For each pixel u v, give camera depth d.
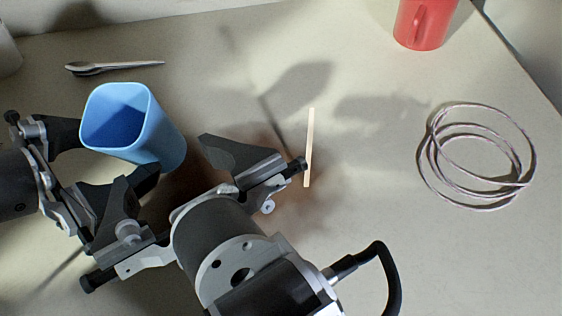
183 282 0.460
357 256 0.259
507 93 0.618
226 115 0.601
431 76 0.641
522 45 0.690
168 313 0.441
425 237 0.487
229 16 0.734
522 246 0.479
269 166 0.337
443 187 0.526
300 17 0.730
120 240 0.304
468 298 0.446
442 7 0.607
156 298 0.451
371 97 0.617
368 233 0.491
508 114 0.594
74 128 0.419
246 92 0.627
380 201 0.516
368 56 0.669
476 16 0.724
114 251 0.302
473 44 0.682
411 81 0.635
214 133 0.582
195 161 0.555
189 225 0.282
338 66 0.657
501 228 0.492
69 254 0.481
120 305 0.447
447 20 0.631
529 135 0.572
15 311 0.445
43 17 0.691
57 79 0.649
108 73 0.655
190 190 0.529
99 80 0.646
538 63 0.663
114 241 0.307
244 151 0.357
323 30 0.708
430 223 0.498
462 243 0.482
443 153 0.548
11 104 0.619
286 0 0.757
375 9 0.740
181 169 0.548
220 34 0.706
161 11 0.725
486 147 0.561
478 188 0.525
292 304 0.218
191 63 0.665
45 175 0.350
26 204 0.351
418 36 0.649
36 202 0.356
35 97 0.627
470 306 0.441
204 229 0.272
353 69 0.652
